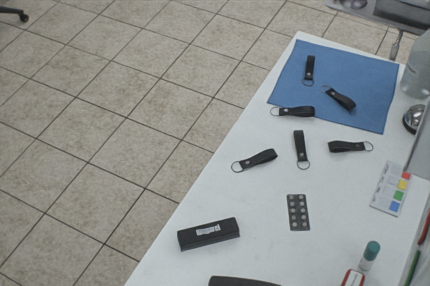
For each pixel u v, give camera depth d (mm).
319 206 1129
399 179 1164
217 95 2642
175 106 2600
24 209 2232
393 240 1072
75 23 3045
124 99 2638
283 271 1035
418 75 1270
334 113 1297
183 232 1064
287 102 1323
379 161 1203
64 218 2201
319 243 1072
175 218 1118
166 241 1083
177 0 3164
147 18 3057
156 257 1060
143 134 2489
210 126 2512
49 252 2099
